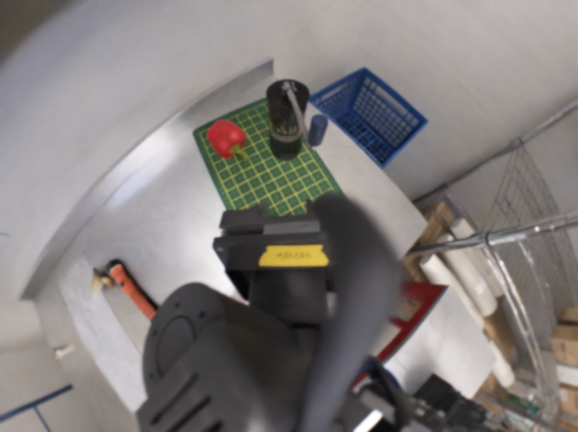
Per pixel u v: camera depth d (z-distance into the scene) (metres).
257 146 0.467
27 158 0.193
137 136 0.398
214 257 0.409
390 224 0.437
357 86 0.774
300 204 0.438
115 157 0.387
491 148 0.489
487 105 0.415
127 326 0.361
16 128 0.144
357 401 0.056
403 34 0.476
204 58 0.363
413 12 0.388
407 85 0.621
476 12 0.247
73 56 0.162
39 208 0.272
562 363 0.174
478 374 0.315
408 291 0.510
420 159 0.819
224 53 0.386
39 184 0.245
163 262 0.402
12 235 0.223
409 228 0.436
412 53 0.508
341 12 0.463
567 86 0.156
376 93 0.728
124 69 0.255
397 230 0.435
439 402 0.248
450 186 0.757
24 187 0.213
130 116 0.344
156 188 0.440
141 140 0.404
